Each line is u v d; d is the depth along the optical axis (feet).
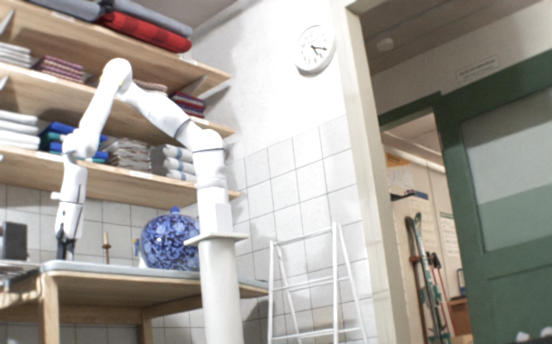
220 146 6.079
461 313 17.901
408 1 10.664
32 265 5.583
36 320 7.179
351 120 8.141
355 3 8.463
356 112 8.099
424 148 18.394
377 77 13.338
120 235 8.672
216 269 5.679
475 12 11.130
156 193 8.543
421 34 11.847
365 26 11.393
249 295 8.262
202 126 9.042
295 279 8.390
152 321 8.655
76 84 7.445
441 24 11.524
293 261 8.465
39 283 5.596
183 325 9.048
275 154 9.015
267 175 9.061
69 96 7.615
